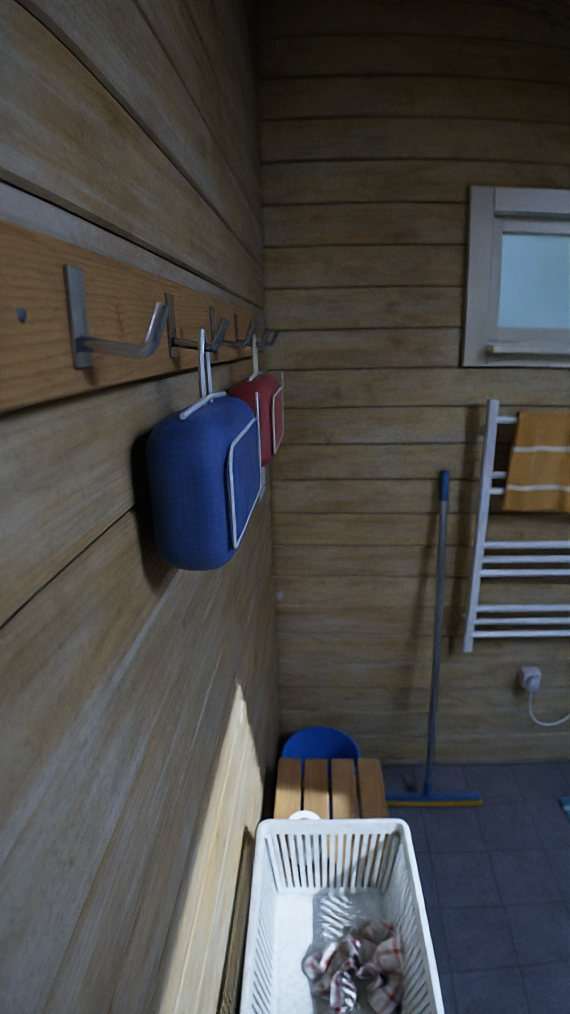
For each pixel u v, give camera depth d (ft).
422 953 2.515
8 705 0.832
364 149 4.297
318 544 5.551
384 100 4.147
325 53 4.044
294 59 4.077
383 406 5.045
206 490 1.377
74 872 1.019
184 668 1.981
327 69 4.090
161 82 1.579
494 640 5.785
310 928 3.226
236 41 3.014
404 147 4.267
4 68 0.739
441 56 3.982
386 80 4.088
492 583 5.557
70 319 0.930
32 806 0.882
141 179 1.454
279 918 3.299
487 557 5.196
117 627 1.322
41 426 0.956
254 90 3.948
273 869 3.371
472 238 4.419
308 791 4.418
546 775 6.109
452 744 6.308
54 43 0.884
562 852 5.042
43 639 0.957
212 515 1.405
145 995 1.355
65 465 1.052
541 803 5.705
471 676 5.962
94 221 1.179
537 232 4.502
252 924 2.657
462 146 4.226
